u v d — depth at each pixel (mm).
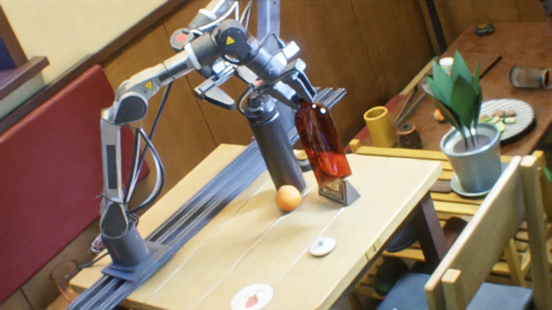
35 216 2713
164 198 2487
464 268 1758
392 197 2117
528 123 2839
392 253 2683
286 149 2209
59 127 2756
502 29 3500
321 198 2218
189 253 2214
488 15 3981
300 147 3635
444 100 2394
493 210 1828
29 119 2683
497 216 1848
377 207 2104
